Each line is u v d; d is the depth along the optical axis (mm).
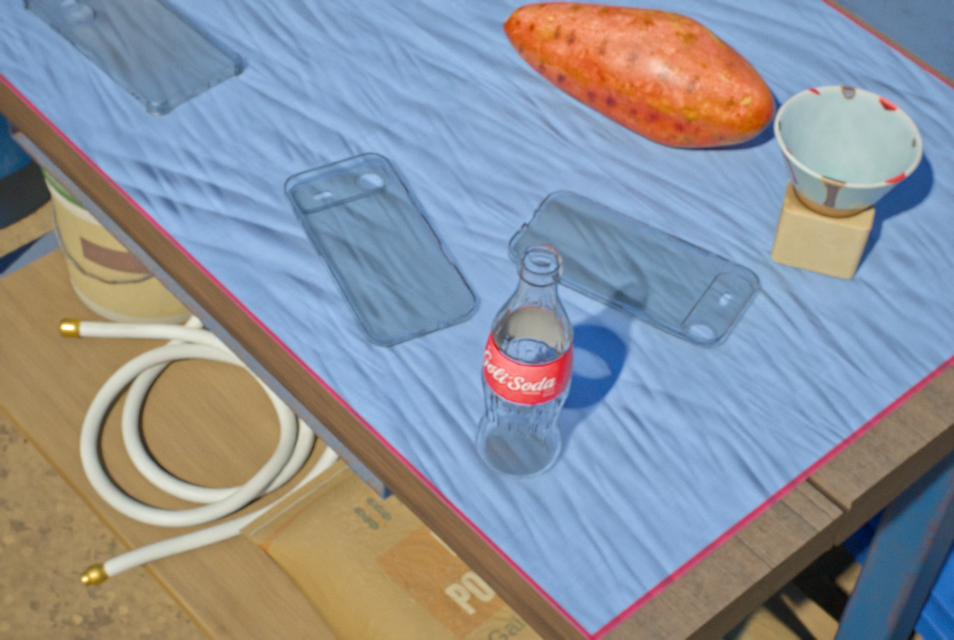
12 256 2050
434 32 1379
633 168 1296
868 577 1630
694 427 1145
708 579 1073
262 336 1186
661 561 1077
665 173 1295
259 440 1879
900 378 1183
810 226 1209
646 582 1067
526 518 1091
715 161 1307
